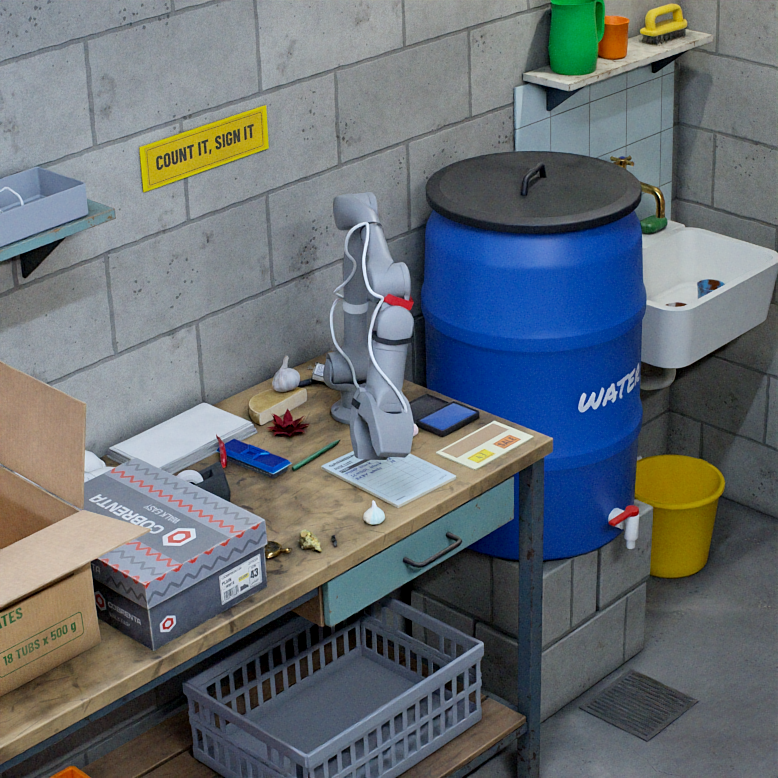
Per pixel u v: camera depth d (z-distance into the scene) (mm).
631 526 3857
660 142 4491
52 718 2665
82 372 3324
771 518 4783
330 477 3316
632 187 3691
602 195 3659
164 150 3303
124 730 3697
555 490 3789
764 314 4343
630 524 3855
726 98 4402
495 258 3578
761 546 4656
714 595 4456
